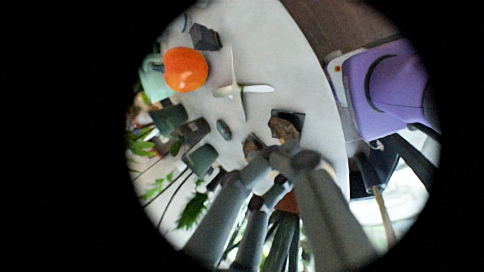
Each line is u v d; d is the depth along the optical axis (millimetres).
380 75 109
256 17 89
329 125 176
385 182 547
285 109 186
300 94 160
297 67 133
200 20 90
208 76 184
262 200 63
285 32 101
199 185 1163
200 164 320
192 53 104
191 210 522
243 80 171
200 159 328
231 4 72
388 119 175
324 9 323
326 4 292
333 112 159
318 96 152
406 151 287
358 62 138
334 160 226
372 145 782
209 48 113
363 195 816
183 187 965
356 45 421
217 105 235
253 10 81
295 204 166
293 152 69
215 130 314
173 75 93
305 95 158
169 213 595
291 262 79
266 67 145
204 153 357
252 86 167
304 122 190
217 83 191
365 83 157
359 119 213
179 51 81
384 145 535
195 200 628
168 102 686
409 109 77
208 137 373
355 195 885
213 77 183
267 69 147
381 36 292
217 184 915
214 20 93
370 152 871
